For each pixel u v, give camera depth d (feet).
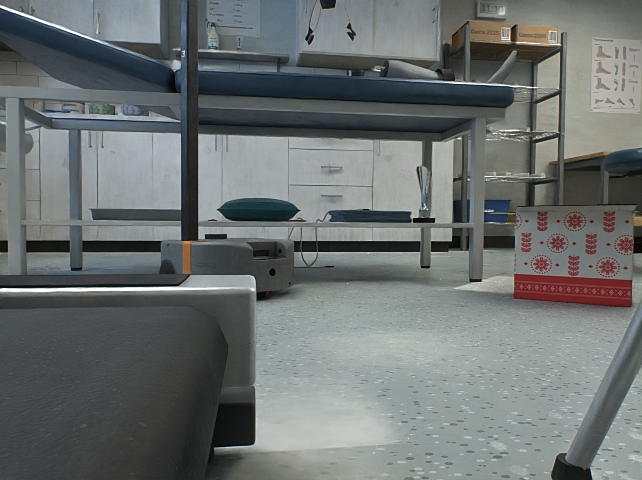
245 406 1.379
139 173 10.313
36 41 4.869
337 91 5.292
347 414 1.787
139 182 10.320
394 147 11.094
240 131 6.969
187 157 4.387
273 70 12.574
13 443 0.412
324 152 10.866
